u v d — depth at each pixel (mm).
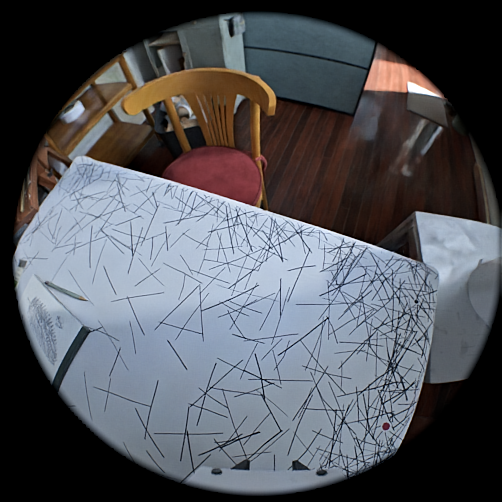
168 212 428
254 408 298
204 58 1282
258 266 378
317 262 376
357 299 350
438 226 518
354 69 1261
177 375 318
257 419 292
